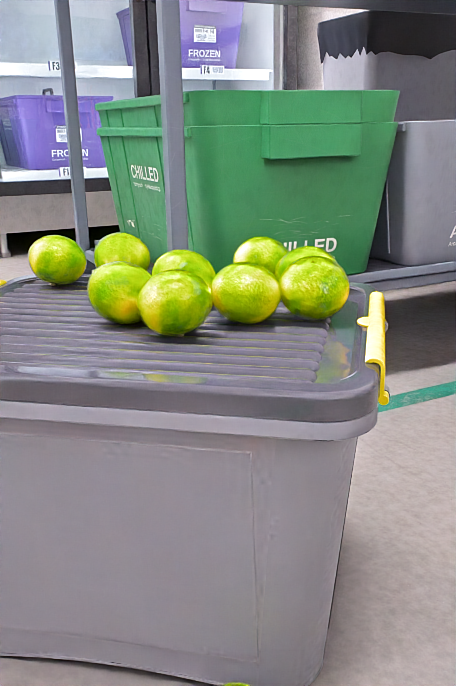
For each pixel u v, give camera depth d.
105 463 0.526
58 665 0.639
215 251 1.095
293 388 0.467
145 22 2.583
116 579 0.576
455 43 2.020
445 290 2.025
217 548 0.539
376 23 1.874
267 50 2.847
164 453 0.511
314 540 0.532
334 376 0.513
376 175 1.170
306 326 0.633
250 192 1.076
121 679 0.621
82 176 1.494
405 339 1.574
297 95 1.031
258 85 3.124
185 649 0.593
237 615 0.564
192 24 2.809
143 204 1.319
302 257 0.670
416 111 2.033
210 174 1.040
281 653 0.577
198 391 0.475
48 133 2.670
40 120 2.639
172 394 0.479
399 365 1.405
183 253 0.671
